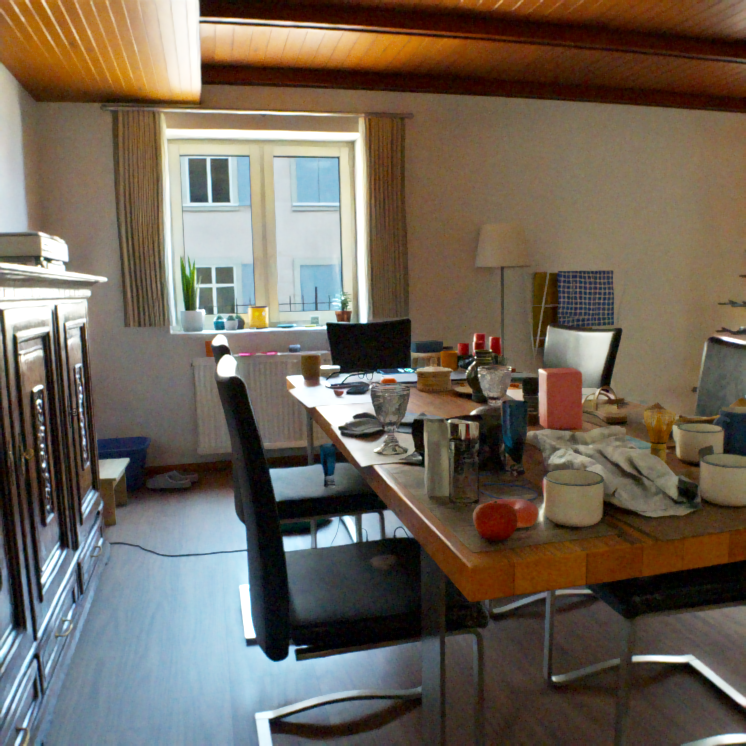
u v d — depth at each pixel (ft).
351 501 7.195
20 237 6.842
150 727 5.718
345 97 13.949
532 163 15.084
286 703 6.051
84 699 6.129
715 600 4.953
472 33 10.931
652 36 11.687
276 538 4.314
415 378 8.603
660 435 4.395
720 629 7.087
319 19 10.343
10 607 4.956
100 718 5.843
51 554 6.327
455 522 3.487
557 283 14.177
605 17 10.947
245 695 6.183
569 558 3.052
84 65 10.699
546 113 15.019
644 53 11.958
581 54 12.773
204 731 5.662
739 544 3.276
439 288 14.927
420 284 14.815
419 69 13.570
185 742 5.518
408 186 14.488
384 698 5.988
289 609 4.640
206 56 12.439
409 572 5.132
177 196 14.136
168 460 14.005
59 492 6.791
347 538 10.133
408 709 5.922
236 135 13.959
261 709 5.966
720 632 7.025
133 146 12.830
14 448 5.280
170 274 13.326
